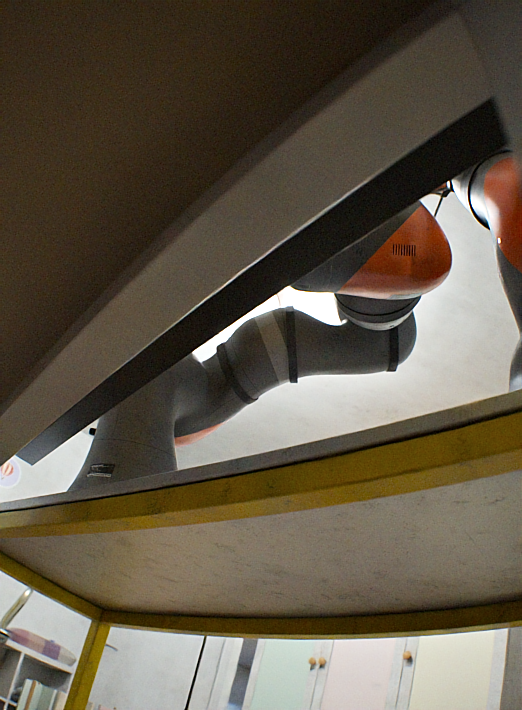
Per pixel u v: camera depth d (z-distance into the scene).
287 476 0.448
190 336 0.479
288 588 0.698
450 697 1.907
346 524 0.522
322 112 0.277
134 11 0.290
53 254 0.465
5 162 0.397
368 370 1.046
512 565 0.533
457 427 0.378
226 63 0.310
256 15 0.282
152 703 3.498
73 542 0.756
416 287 0.661
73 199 0.415
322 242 0.377
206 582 0.749
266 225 0.342
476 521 0.473
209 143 0.357
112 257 0.455
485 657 1.912
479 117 0.282
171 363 0.513
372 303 0.822
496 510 0.452
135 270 0.416
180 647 3.840
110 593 0.939
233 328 2.585
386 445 0.405
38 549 0.840
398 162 0.318
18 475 3.720
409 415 3.209
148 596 0.886
